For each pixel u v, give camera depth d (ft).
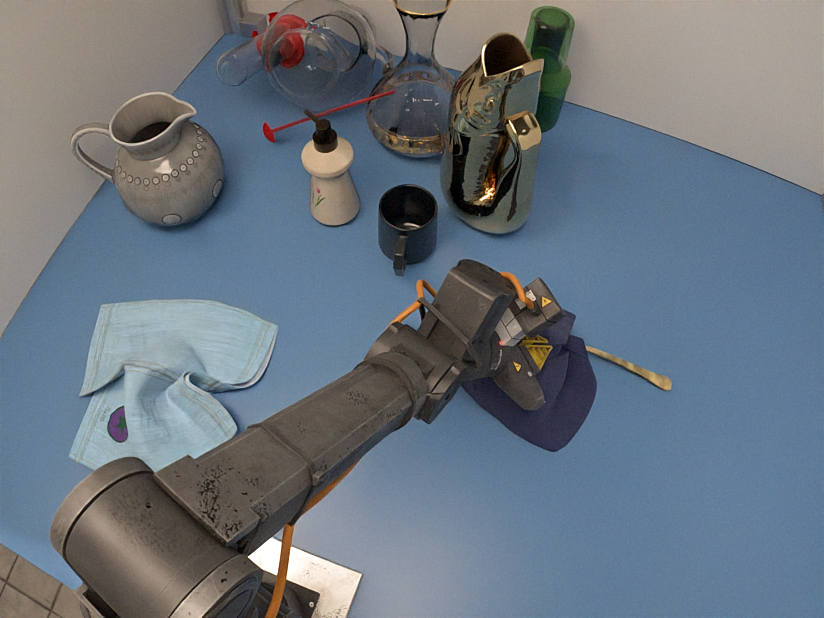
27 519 2.021
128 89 2.715
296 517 1.033
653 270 2.660
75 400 2.264
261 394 2.319
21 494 2.064
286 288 2.543
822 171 2.819
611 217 2.789
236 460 0.914
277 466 0.949
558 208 2.798
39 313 2.439
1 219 2.182
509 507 2.154
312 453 1.019
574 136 3.028
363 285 2.563
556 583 2.027
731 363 2.455
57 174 2.441
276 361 2.387
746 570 2.044
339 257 2.624
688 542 2.099
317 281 2.564
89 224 2.670
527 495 2.176
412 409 1.372
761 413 2.350
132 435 2.070
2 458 2.124
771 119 2.698
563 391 2.364
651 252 2.706
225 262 2.593
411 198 2.538
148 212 2.416
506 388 1.939
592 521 2.135
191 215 2.522
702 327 2.532
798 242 2.789
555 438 2.247
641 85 2.866
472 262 1.745
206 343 2.398
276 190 2.787
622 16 2.555
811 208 2.906
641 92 2.905
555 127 3.051
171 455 2.130
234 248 2.628
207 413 2.172
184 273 2.560
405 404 1.339
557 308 1.778
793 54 2.329
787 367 2.455
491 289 1.599
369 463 2.212
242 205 2.741
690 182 2.926
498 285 1.663
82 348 2.372
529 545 2.090
